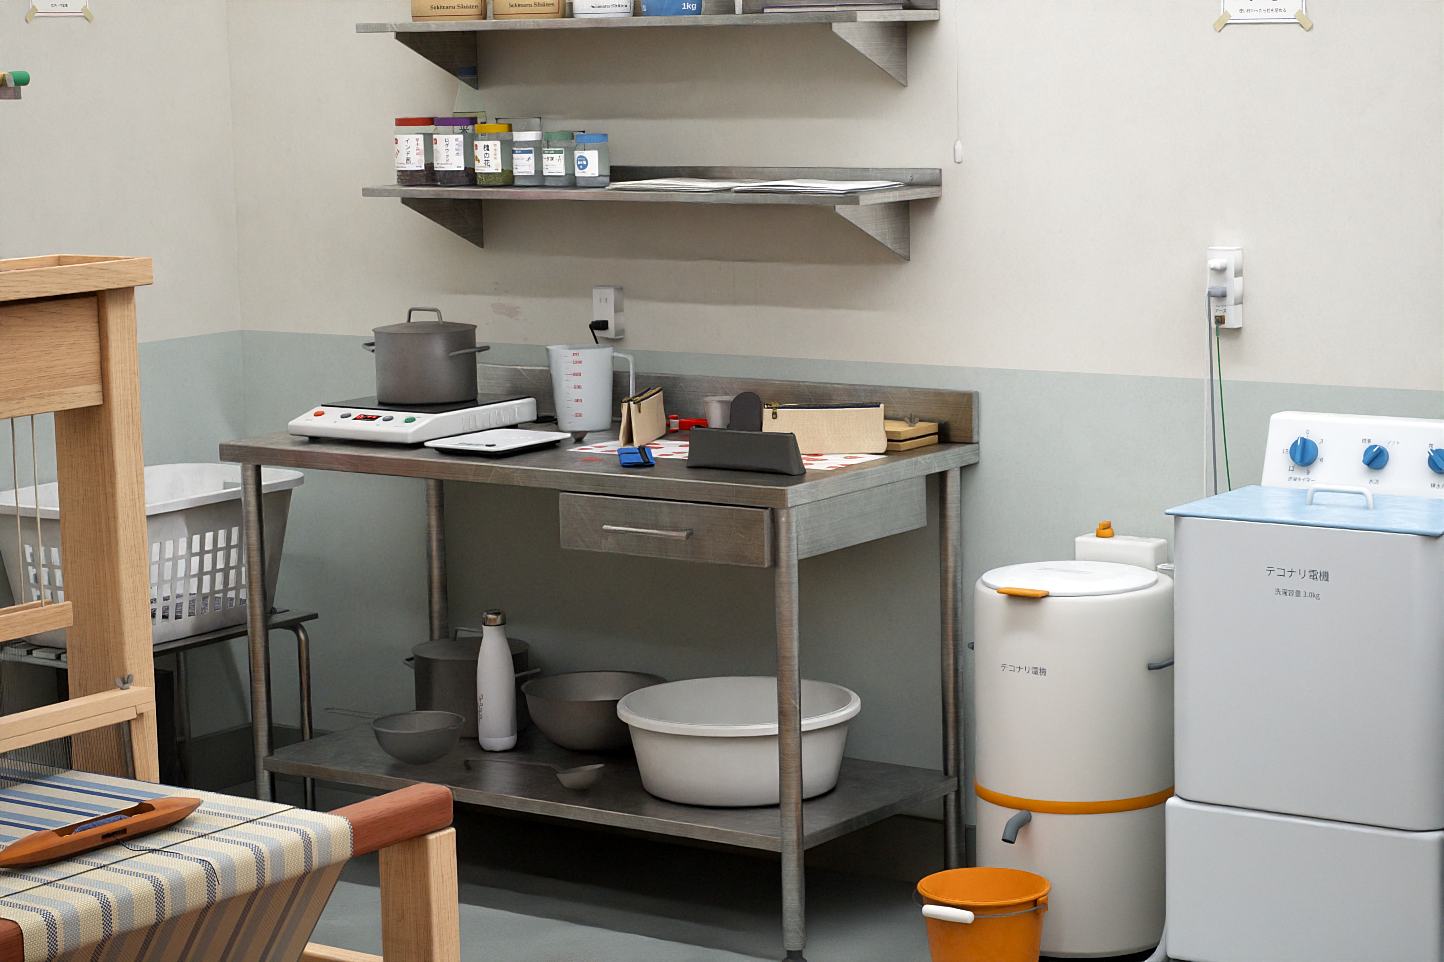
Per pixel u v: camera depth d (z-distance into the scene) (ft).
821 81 18.540
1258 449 17.228
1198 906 15.842
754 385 19.006
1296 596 15.311
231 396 21.442
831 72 18.492
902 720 18.792
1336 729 15.281
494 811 20.695
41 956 9.584
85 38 20.179
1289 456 16.469
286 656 21.626
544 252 19.888
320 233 20.949
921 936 17.764
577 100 19.585
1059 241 17.768
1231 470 17.338
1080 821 16.806
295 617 20.195
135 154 20.591
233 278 21.386
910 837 18.839
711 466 17.399
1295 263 16.961
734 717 18.846
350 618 21.240
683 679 19.692
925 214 18.249
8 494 19.726
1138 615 16.729
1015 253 17.941
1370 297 16.739
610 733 18.977
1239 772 15.613
